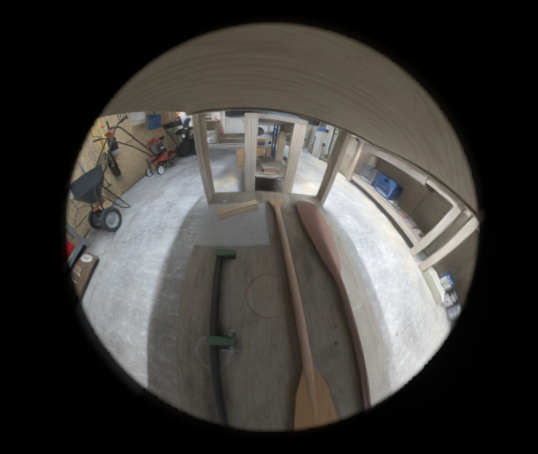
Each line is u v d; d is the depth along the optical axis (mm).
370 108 70
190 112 196
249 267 415
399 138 103
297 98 124
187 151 2042
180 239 643
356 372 146
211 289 336
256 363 194
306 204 706
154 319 293
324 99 101
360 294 359
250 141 684
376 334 232
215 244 461
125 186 977
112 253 407
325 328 277
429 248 729
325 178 708
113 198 773
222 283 358
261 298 342
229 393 109
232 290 347
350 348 216
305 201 730
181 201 916
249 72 54
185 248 607
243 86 88
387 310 420
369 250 757
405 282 543
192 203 908
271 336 259
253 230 539
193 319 252
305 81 63
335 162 580
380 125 103
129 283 349
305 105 157
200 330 235
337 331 266
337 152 544
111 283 284
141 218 703
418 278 553
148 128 1029
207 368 155
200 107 170
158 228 668
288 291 368
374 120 98
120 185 869
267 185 1236
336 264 435
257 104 195
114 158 618
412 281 541
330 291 372
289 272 392
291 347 236
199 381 116
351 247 762
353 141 1545
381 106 53
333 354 210
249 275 394
